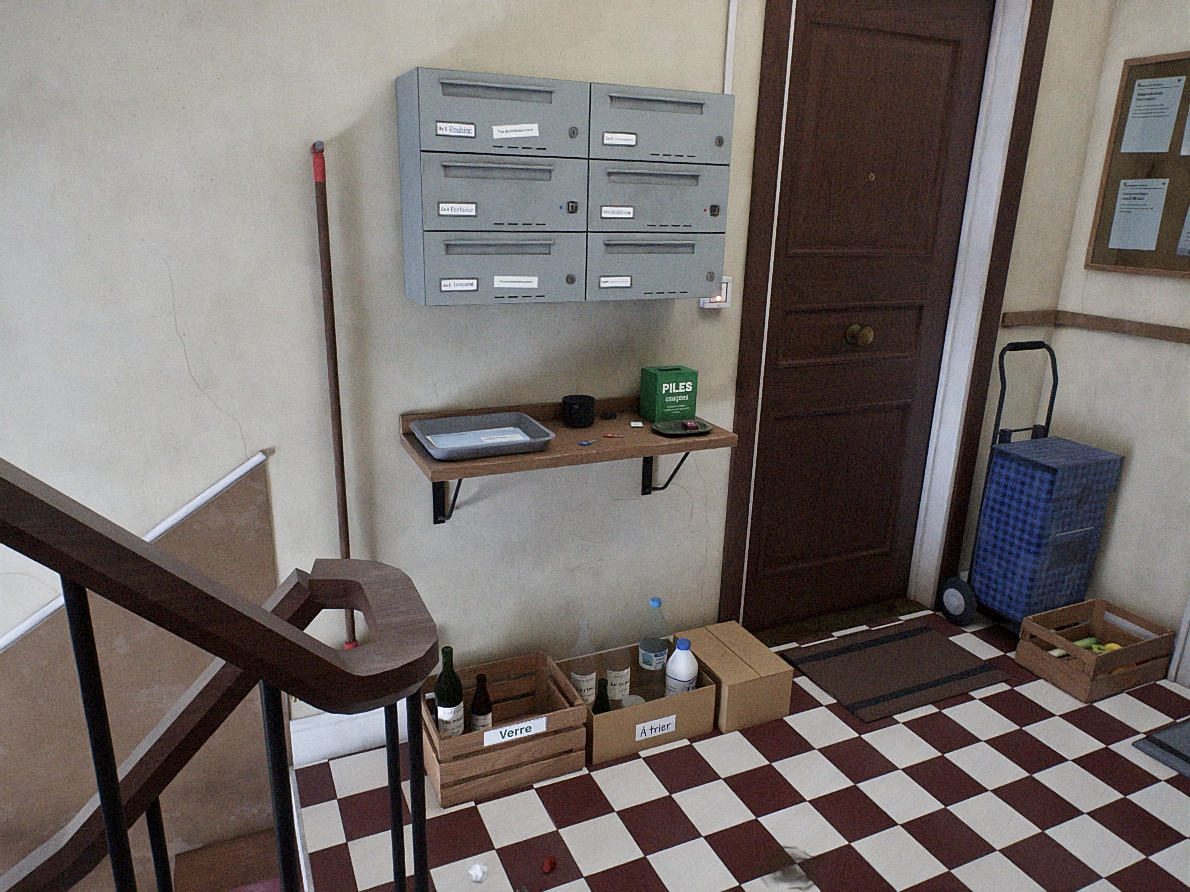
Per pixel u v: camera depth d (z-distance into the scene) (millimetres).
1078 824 1980
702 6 2019
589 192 1813
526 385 2101
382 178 1820
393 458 2007
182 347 1746
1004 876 1821
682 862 1836
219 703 920
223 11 1613
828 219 2484
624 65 1978
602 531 2321
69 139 1567
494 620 2253
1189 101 2402
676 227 1925
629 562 2390
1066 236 2776
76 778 1897
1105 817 2005
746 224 2242
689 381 2134
